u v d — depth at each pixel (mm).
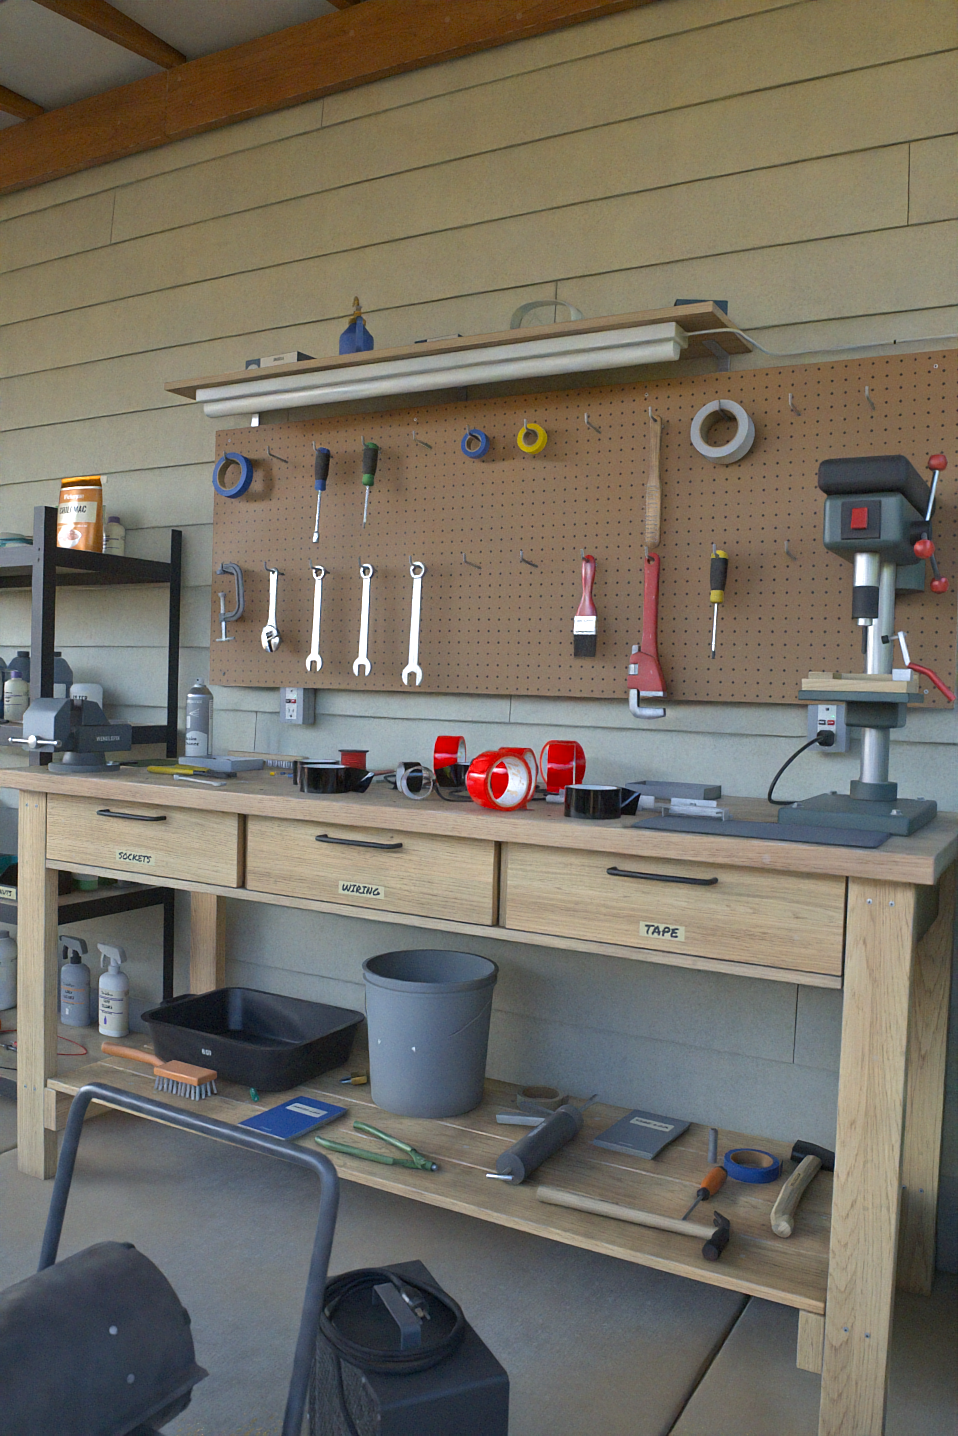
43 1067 2381
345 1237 2193
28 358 3314
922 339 2063
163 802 2122
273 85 2765
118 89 3036
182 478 3016
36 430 3309
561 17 2374
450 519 2529
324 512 2703
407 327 2654
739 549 2204
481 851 1842
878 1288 1535
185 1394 1133
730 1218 1838
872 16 2118
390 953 2451
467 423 2505
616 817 1783
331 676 2697
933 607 2028
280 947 2859
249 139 2883
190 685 3001
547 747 2326
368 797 2011
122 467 3116
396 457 2599
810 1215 1852
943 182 2060
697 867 1661
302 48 2719
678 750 2337
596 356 2163
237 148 2901
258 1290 1985
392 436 2604
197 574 2982
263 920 2891
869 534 1725
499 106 2525
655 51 2341
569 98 2437
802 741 2212
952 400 2006
